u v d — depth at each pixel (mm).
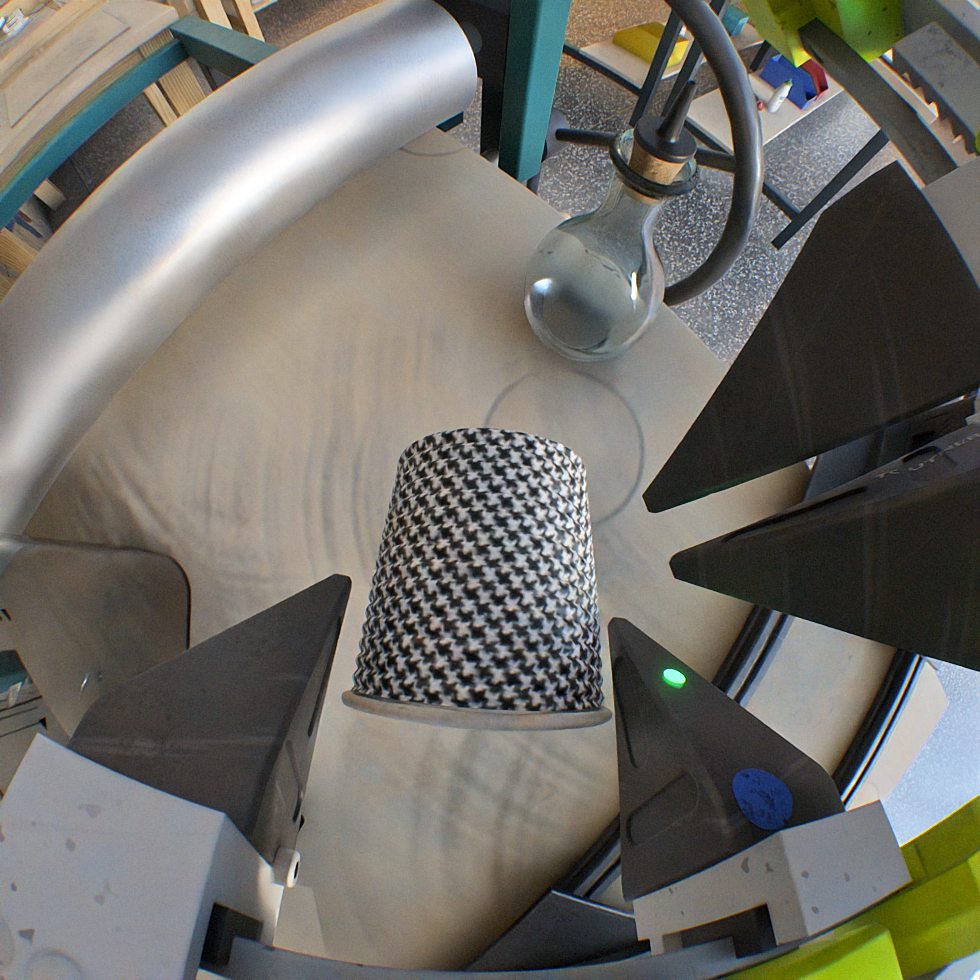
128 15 333
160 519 237
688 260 1242
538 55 186
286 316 252
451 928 213
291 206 190
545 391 250
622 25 1404
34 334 133
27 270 130
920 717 234
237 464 242
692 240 1252
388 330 252
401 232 259
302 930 208
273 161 161
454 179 265
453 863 220
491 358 252
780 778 52
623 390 252
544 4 149
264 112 146
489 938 213
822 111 1403
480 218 262
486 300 256
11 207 354
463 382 250
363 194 262
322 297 253
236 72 367
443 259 258
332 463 243
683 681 77
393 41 153
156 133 1274
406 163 266
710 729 64
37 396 145
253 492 240
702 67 1384
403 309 254
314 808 221
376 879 217
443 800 225
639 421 250
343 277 255
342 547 239
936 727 1098
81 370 157
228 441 243
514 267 258
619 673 90
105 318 152
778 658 238
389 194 263
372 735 228
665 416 251
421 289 255
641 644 89
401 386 249
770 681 236
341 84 154
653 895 52
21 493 163
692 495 68
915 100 481
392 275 256
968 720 1100
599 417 250
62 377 151
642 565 242
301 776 60
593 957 188
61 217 1225
